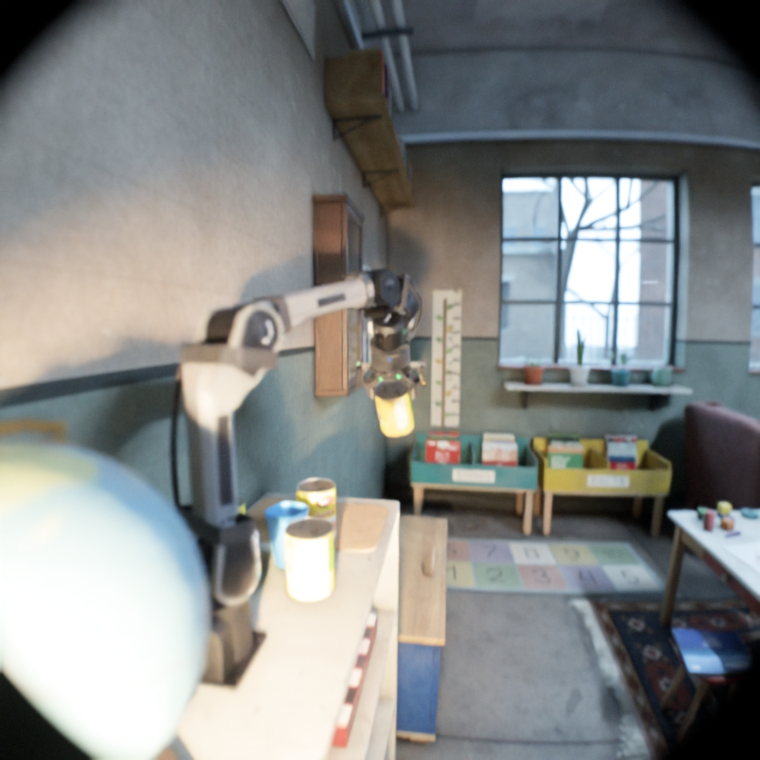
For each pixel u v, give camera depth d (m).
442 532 1.811
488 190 2.838
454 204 2.885
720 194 2.577
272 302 0.502
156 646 0.212
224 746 0.363
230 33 0.784
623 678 1.431
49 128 0.415
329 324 1.386
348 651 0.509
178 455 0.692
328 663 0.488
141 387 0.601
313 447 1.417
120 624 0.197
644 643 1.608
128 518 0.237
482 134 2.766
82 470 0.243
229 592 0.452
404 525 1.877
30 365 0.419
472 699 1.399
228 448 0.465
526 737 1.221
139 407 0.597
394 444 3.129
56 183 0.436
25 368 0.412
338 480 1.759
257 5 0.885
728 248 2.607
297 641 0.525
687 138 2.541
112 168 0.521
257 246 0.971
